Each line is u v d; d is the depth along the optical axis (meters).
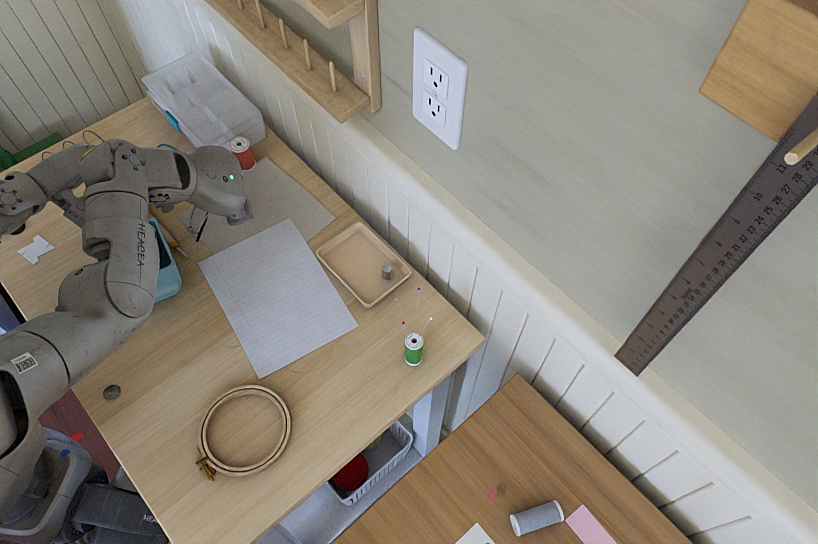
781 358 0.473
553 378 0.804
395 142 0.753
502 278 0.685
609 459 0.819
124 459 0.757
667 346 0.574
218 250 0.906
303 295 0.871
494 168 0.620
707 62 0.375
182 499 0.734
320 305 0.863
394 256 0.888
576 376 0.755
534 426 0.792
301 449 0.764
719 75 0.353
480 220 0.704
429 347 0.834
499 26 0.495
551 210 0.587
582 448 0.778
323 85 0.706
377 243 0.907
